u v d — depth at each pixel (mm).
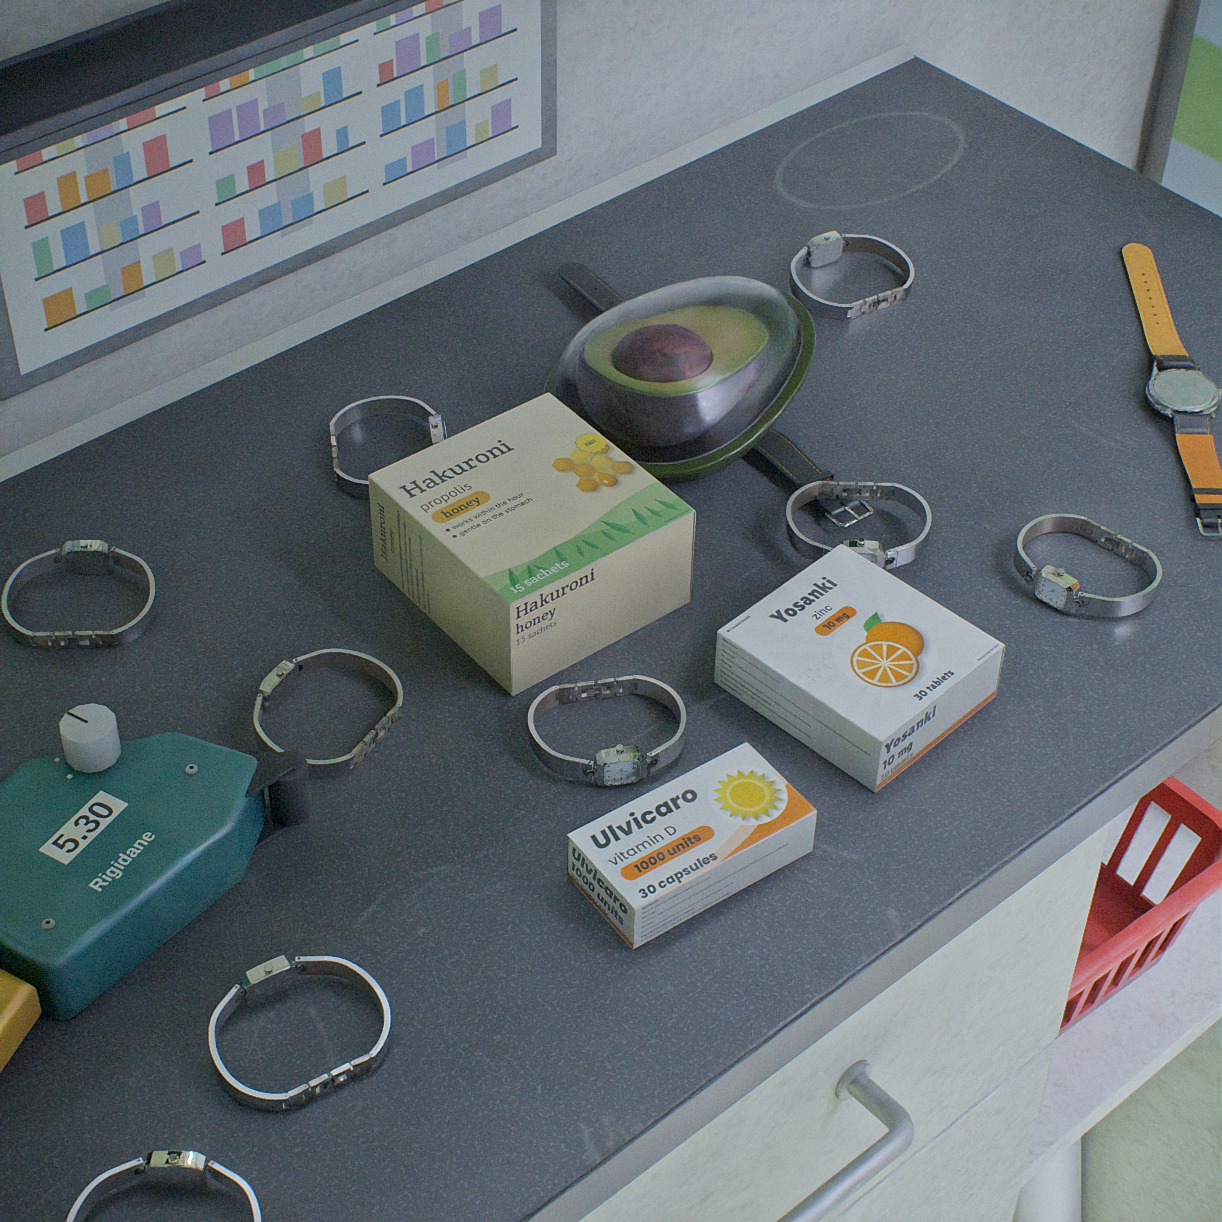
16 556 978
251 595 962
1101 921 1327
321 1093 776
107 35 659
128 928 798
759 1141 859
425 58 1051
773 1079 836
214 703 914
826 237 1138
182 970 815
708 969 819
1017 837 869
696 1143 820
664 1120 773
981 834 869
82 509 1001
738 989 813
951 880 852
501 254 1153
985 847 864
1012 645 947
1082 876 941
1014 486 1024
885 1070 908
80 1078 780
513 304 1121
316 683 924
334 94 1025
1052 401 1071
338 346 1093
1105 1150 1630
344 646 940
